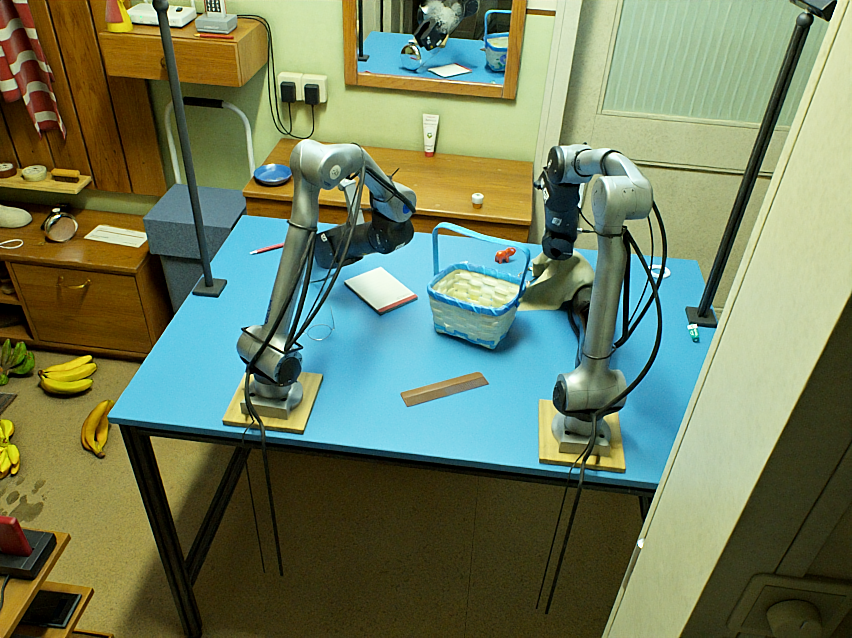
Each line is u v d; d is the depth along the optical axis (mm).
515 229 1967
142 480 1400
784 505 488
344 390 1358
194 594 1865
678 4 2047
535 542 2041
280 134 2286
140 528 2018
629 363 1461
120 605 1831
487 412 1329
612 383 1191
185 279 2276
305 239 1170
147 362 1396
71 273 2333
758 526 505
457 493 2168
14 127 2357
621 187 1019
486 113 2158
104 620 1797
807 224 446
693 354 1494
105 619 1799
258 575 1917
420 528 2061
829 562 524
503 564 1979
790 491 480
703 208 2417
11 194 2560
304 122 2250
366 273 1665
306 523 2057
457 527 2069
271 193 1987
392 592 1895
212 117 2280
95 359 2577
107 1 1870
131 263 2291
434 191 2041
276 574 1922
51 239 2343
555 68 2049
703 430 599
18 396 2410
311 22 2061
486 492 2176
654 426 1320
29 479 2136
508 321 1460
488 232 1983
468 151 2239
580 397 1183
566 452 1237
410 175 2115
